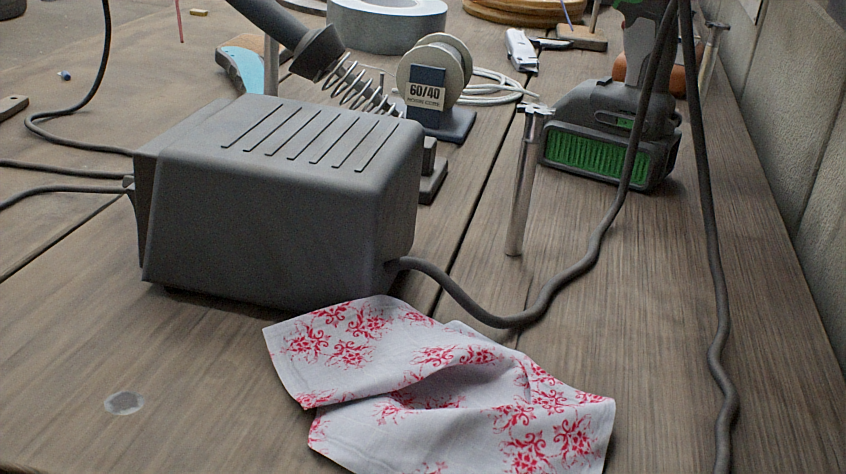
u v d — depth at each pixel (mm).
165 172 433
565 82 945
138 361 417
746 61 1064
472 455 364
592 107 673
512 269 541
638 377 449
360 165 435
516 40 1035
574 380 440
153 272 462
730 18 1259
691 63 495
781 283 563
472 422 366
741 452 402
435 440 363
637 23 649
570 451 374
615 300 520
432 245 560
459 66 718
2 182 577
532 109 514
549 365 450
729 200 684
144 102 746
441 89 721
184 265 456
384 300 452
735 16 1216
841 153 624
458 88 726
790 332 507
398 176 455
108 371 407
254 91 751
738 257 591
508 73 954
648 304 519
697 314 515
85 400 387
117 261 500
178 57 877
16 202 553
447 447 364
